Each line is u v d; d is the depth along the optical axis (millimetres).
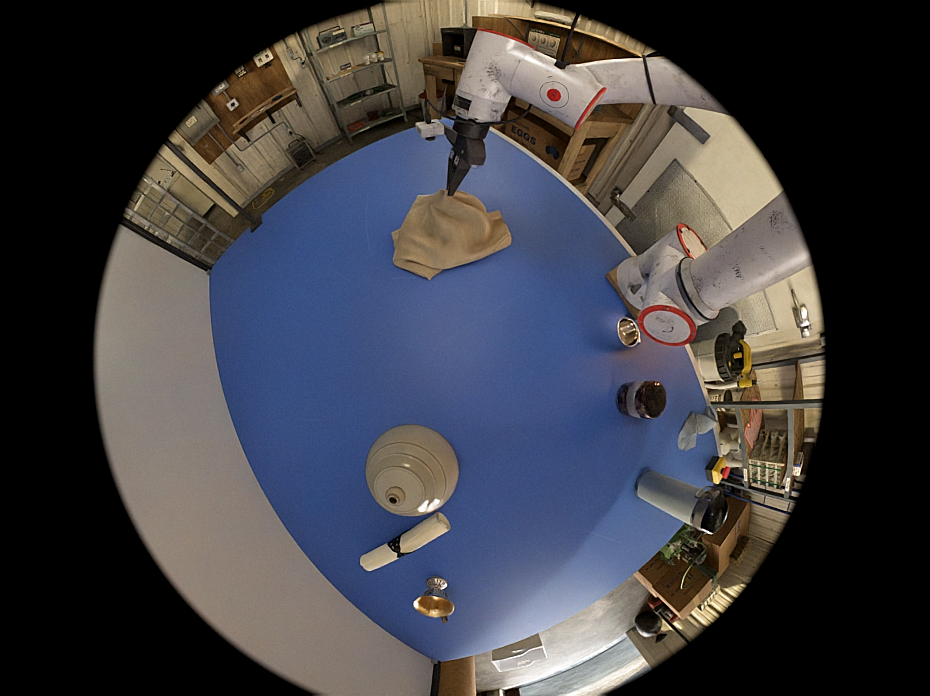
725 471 323
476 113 188
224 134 628
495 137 564
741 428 651
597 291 476
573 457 426
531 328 464
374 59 743
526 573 384
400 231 465
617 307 470
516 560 391
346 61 721
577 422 436
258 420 440
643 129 594
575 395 444
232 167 1021
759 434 603
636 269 397
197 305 427
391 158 549
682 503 244
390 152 555
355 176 540
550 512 409
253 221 504
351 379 453
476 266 484
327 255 496
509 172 531
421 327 466
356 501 416
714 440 412
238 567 192
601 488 413
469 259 462
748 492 753
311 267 493
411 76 1220
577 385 447
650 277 317
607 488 412
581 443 429
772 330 450
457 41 604
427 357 458
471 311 470
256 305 483
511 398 445
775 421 521
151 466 131
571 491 415
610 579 364
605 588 359
